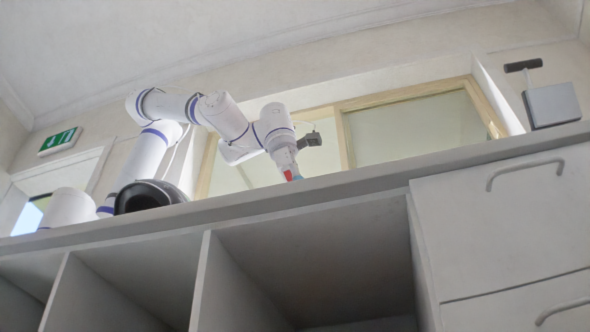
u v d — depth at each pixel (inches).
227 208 26.68
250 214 27.21
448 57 71.12
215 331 24.35
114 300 34.49
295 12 88.20
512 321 16.53
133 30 89.67
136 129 86.43
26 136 107.22
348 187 25.18
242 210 26.86
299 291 35.17
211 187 125.75
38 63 94.26
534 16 73.87
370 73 74.24
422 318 28.20
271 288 34.64
